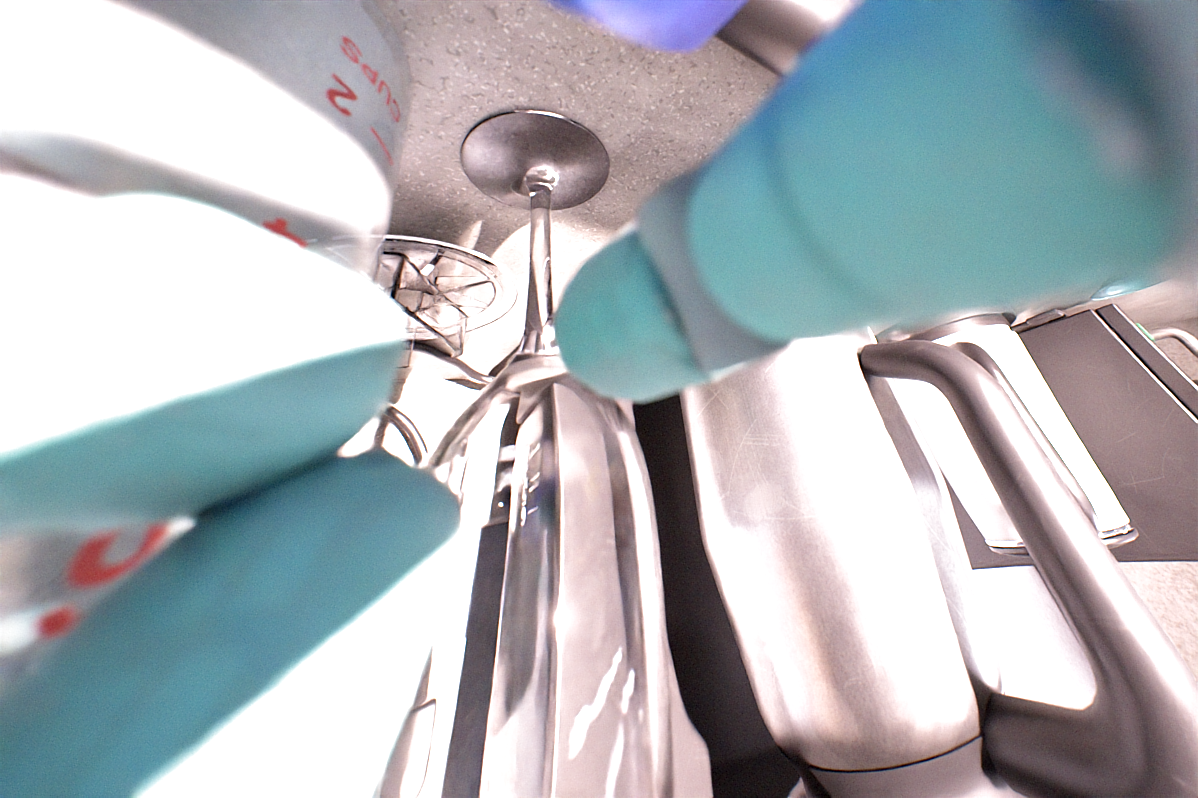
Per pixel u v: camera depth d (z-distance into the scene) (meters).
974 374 0.171
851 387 0.198
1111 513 0.391
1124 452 0.538
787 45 0.130
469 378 0.345
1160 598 0.842
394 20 0.127
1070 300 0.580
